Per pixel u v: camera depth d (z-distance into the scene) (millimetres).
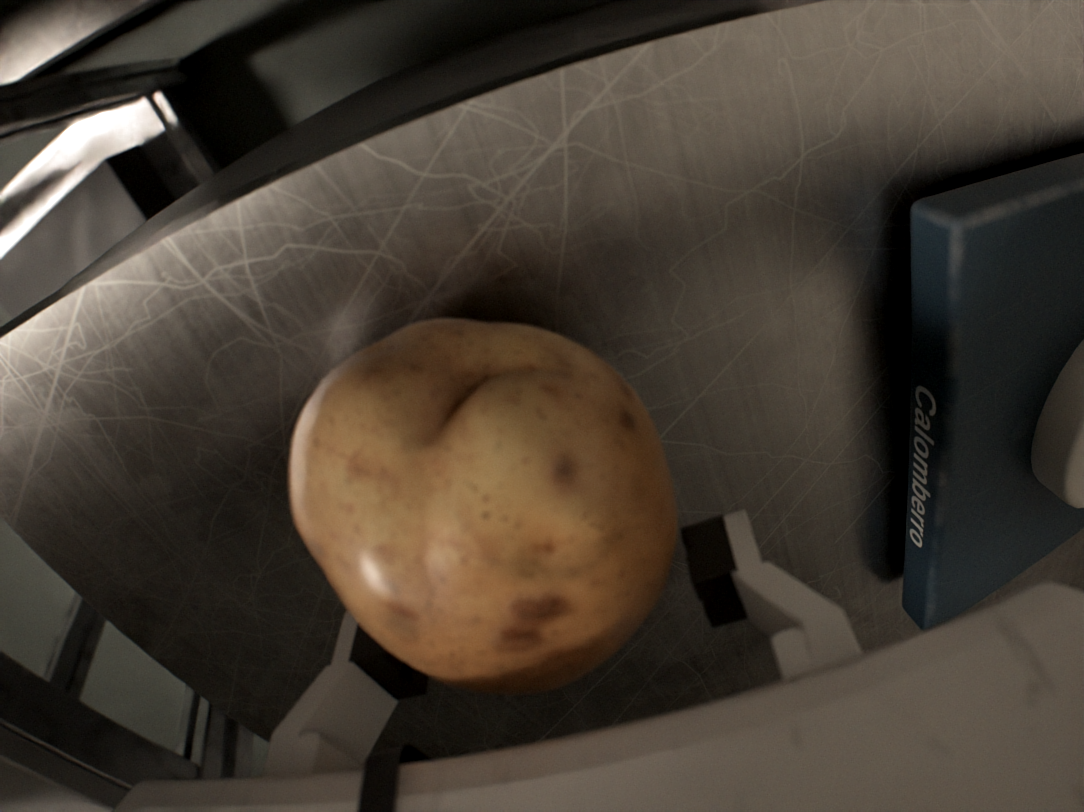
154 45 589
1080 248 183
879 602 277
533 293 139
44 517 93
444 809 71
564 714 212
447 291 129
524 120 121
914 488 222
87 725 178
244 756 269
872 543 250
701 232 153
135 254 91
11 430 83
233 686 138
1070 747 67
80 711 179
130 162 512
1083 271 190
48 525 94
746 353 176
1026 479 232
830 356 191
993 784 66
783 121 149
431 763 78
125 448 101
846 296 183
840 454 214
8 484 85
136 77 494
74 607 410
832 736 76
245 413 115
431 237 122
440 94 149
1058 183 170
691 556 120
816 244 170
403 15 763
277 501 127
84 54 532
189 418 108
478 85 138
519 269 135
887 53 154
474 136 118
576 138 128
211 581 124
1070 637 80
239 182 130
